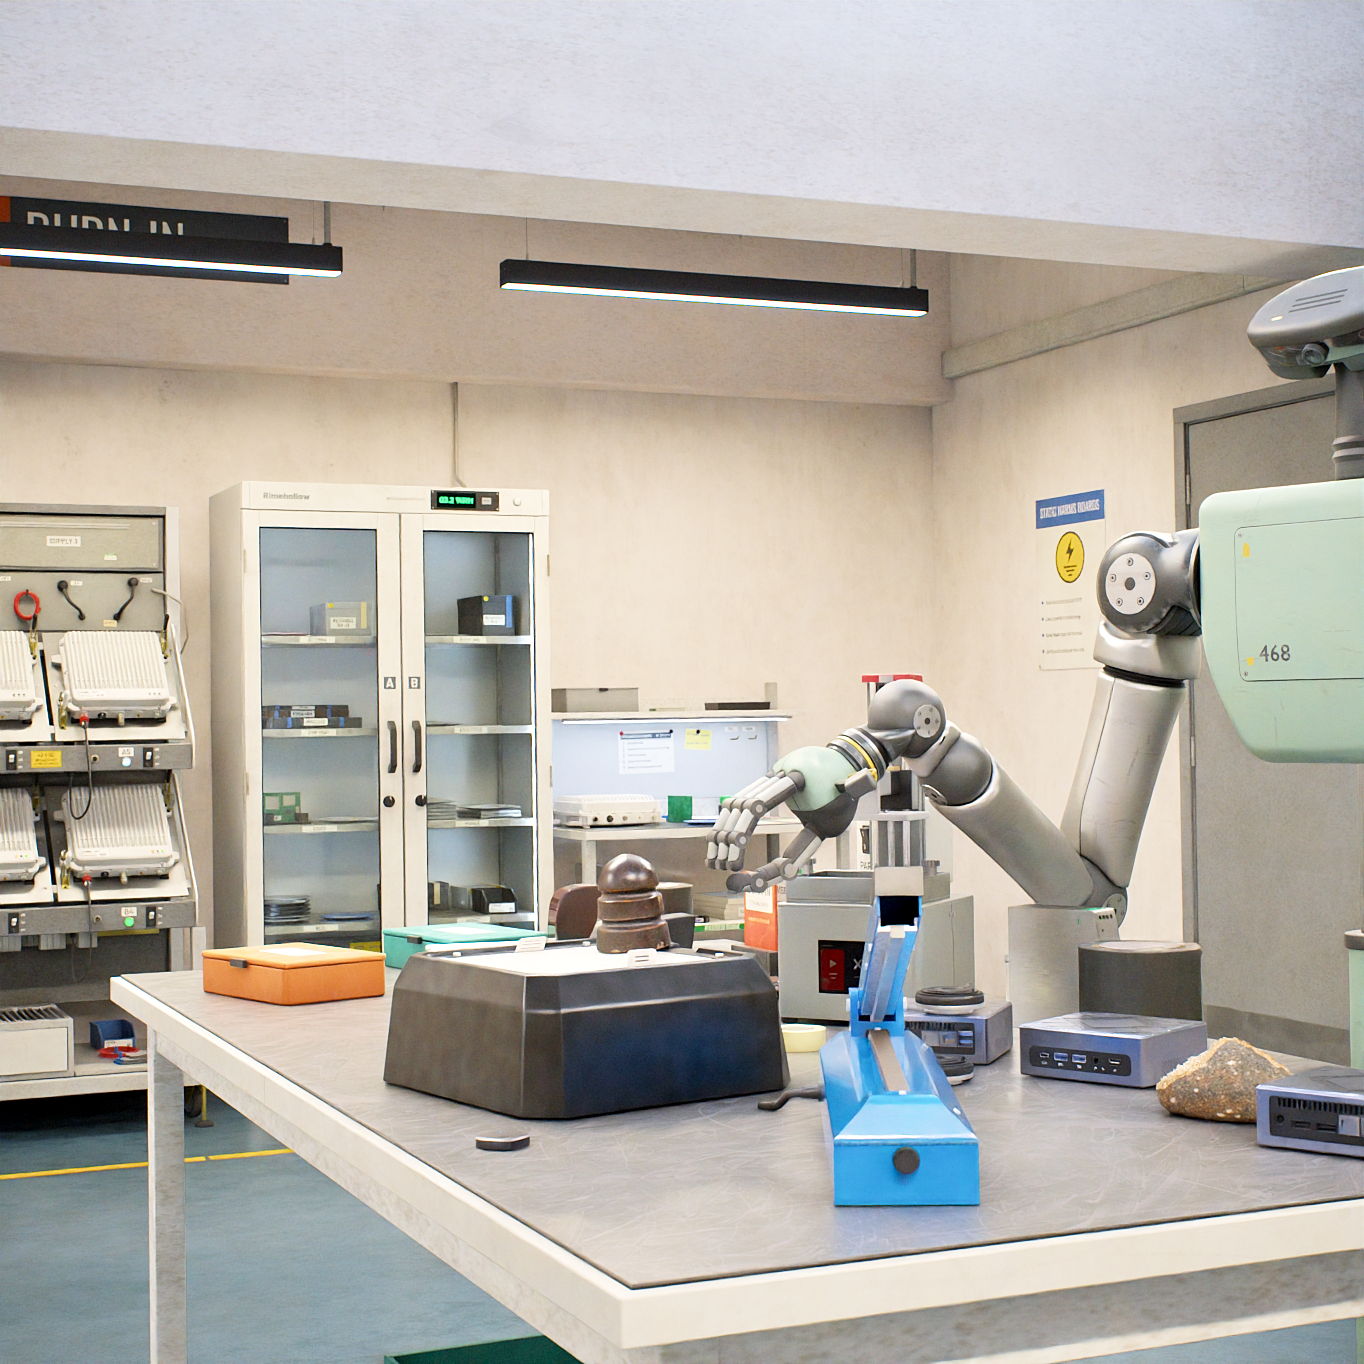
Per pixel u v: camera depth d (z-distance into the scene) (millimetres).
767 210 5010
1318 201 5463
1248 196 5379
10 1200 5519
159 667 6647
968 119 5068
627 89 4732
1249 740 2232
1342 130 5498
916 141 5012
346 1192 5555
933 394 8204
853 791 2065
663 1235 1394
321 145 4462
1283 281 6447
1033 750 7741
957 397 8201
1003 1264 1361
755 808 2081
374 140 4506
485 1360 2828
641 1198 1502
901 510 8311
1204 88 5334
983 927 8056
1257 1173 1554
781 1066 1924
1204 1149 1642
